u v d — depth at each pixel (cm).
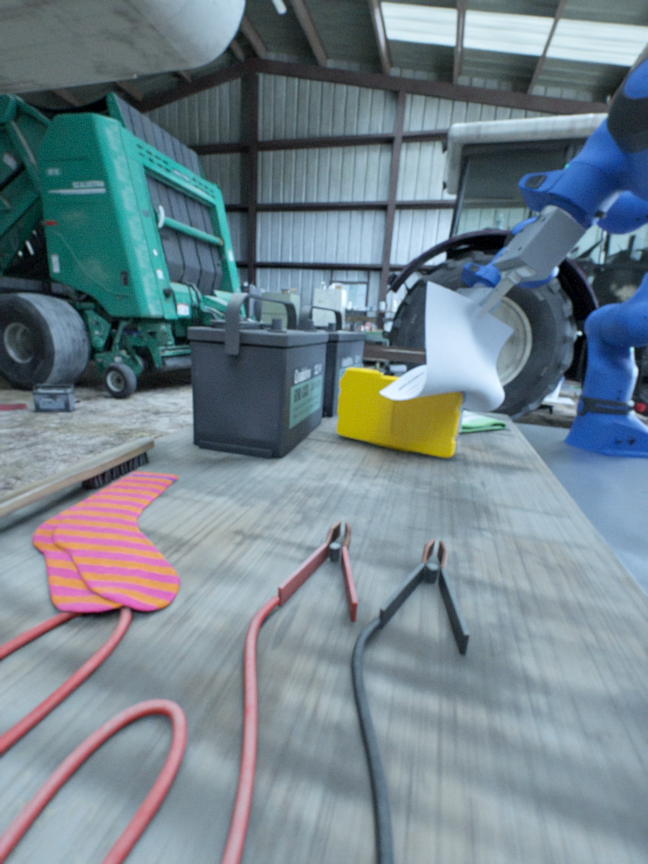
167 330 461.3
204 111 1019.3
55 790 18.1
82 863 16.1
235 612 30.3
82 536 38.1
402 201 921.1
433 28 735.4
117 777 19.1
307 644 27.7
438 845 17.3
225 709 22.7
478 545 42.0
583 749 21.7
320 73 906.8
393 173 912.8
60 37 139.3
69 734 20.9
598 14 617.6
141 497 46.9
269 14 814.1
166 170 510.4
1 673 24.1
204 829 17.3
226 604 31.1
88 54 147.7
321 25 806.3
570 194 55.9
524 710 23.8
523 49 729.1
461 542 42.4
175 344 612.1
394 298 995.9
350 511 47.8
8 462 252.0
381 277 995.6
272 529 42.6
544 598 34.1
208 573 34.7
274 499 49.8
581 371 378.8
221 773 19.5
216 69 987.0
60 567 33.7
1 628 27.5
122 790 18.6
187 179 527.7
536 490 57.9
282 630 28.8
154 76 994.2
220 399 64.7
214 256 596.6
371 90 905.9
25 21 132.5
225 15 137.6
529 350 352.0
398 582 35.1
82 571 33.0
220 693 23.7
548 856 17.2
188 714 22.3
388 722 22.6
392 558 38.6
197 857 16.5
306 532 42.4
